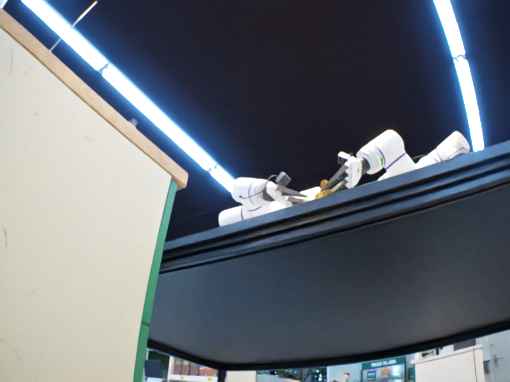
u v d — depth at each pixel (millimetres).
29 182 374
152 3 2268
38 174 389
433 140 3251
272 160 3679
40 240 370
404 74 2674
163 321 1235
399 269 770
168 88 2972
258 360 1747
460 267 761
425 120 3054
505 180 440
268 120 3238
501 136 3051
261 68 2773
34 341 318
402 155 1220
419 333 1270
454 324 1193
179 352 1707
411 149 3389
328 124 3226
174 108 3162
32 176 379
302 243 615
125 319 450
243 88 2952
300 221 611
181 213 4595
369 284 843
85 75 2817
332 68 2719
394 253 707
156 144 3563
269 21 2408
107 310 429
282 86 2912
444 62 2497
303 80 2845
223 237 686
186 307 1064
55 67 439
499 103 2717
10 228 334
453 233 634
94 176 474
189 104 3119
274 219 631
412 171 527
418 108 2950
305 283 848
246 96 3022
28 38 396
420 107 2937
